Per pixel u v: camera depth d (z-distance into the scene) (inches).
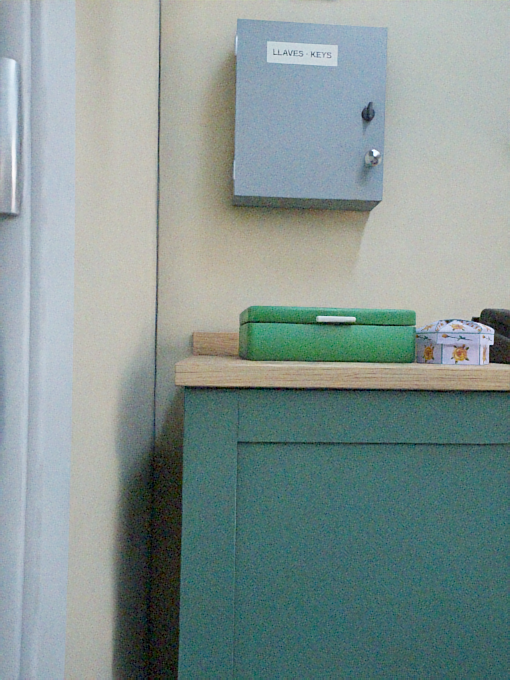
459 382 26.08
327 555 26.75
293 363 27.08
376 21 43.30
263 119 39.43
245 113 39.32
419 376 25.92
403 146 43.55
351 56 39.90
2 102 13.28
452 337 29.92
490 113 44.09
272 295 42.81
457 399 26.90
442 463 27.18
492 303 44.23
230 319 42.57
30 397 13.99
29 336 13.98
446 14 43.74
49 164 14.21
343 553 26.82
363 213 43.34
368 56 40.00
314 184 39.75
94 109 21.33
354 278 43.32
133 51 30.33
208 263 42.40
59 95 15.05
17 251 13.64
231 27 42.41
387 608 27.01
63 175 15.45
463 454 27.26
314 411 26.34
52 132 14.45
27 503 14.01
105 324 23.79
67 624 18.90
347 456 26.80
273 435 26.19
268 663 26.56
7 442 13.65
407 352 31.08
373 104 40.05
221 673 26.07
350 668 26.88
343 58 39.85
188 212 42.25
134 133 30.87
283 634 26.61
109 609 26.28
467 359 30.05
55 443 15.10
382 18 43.34
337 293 43.22
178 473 42.34
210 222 42.39
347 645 26.86
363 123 40.01
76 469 19.45
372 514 26.92
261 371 25.32
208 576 25.99
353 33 39.90
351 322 30.69
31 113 13.95
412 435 26.73
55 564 15.43
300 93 39.62
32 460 14.01
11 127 13.33
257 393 26.11
